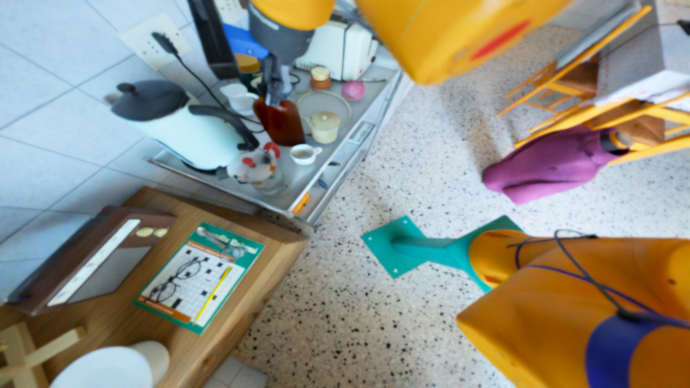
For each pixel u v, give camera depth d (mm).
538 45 2166
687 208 1384
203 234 466
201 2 215
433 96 1785
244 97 502
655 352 147
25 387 340
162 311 402
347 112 584
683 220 1346
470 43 97
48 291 311
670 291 210
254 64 467
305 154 504
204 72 503
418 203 1344
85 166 403
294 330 1027
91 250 338
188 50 438
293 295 1094
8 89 280
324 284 1121
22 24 262
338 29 474
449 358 996
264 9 180
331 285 1120
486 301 283
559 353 189
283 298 1086
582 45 1110
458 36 92
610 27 1013
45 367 363
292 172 494
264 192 424
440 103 1751
